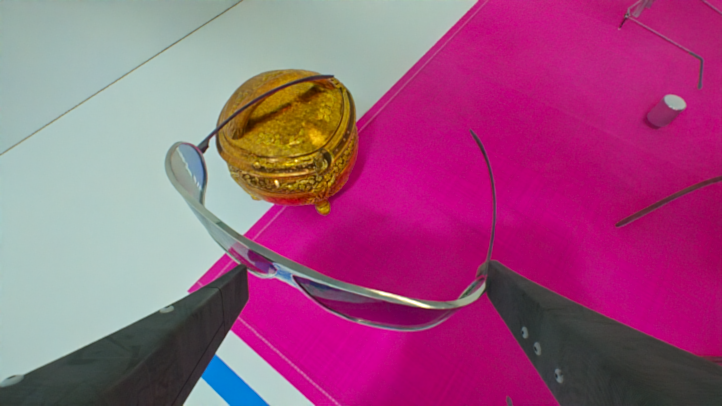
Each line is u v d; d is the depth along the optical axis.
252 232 0.308
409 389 0.251
